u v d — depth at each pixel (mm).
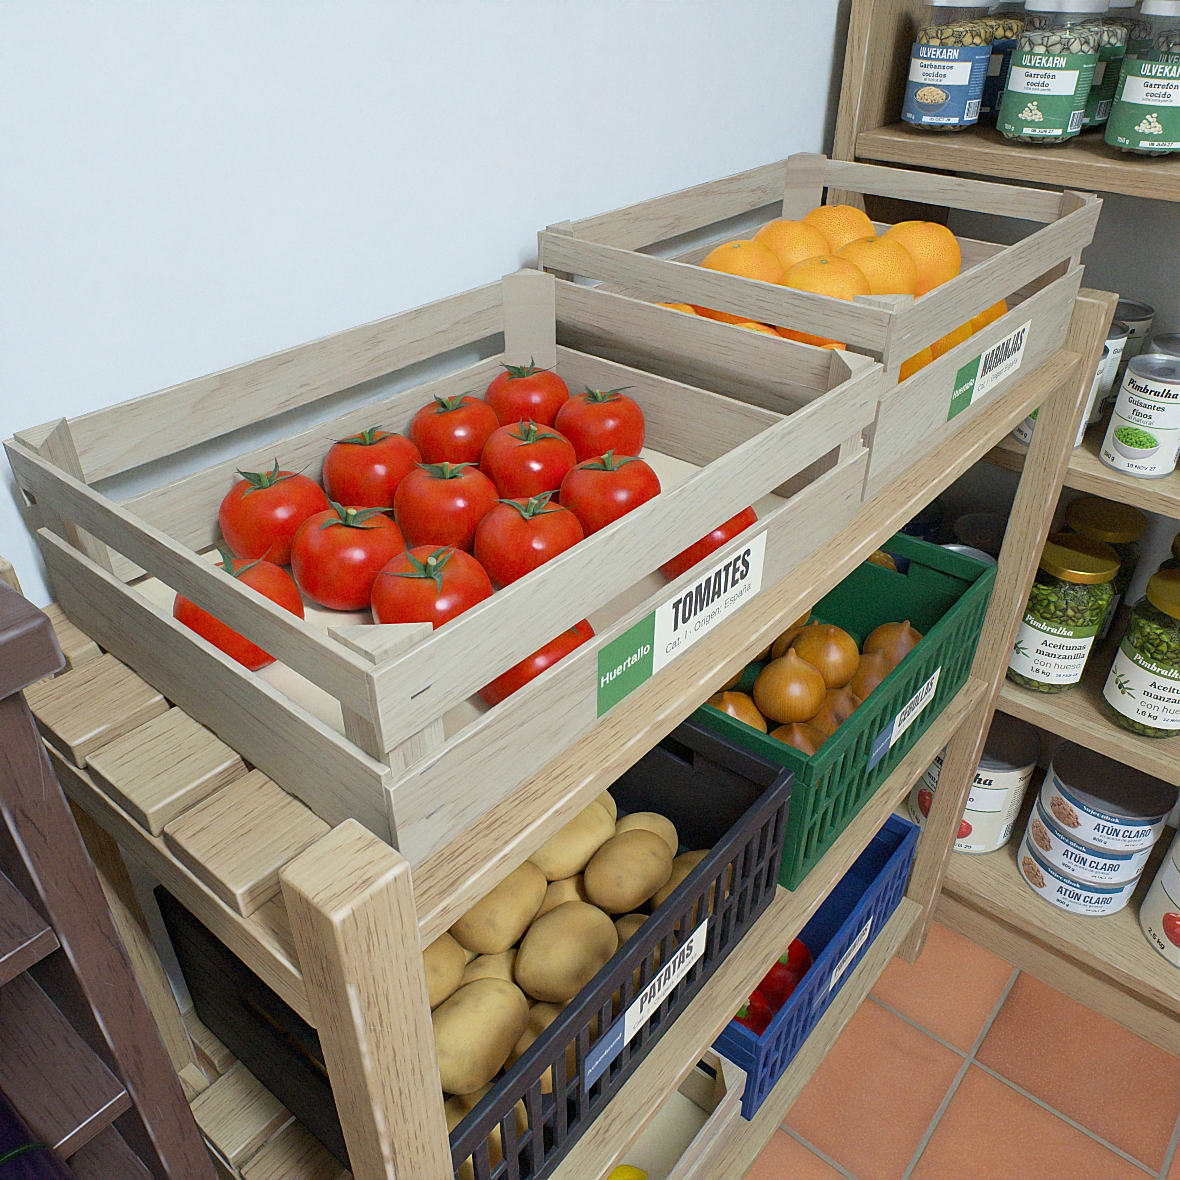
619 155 867
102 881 668
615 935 788
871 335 631
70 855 363
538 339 778
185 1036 786
